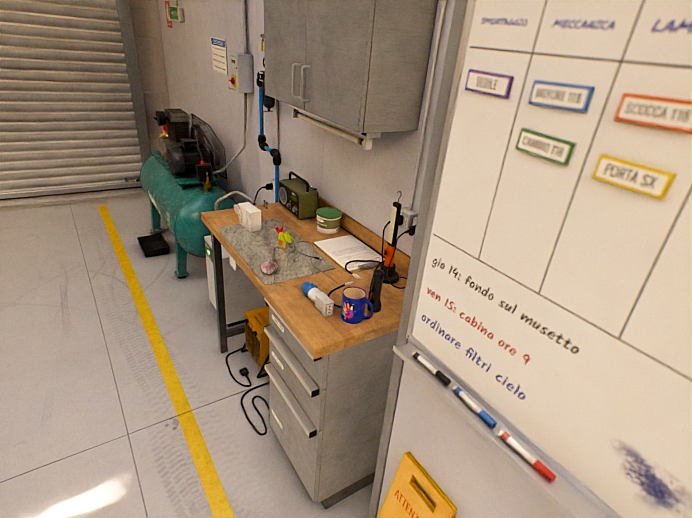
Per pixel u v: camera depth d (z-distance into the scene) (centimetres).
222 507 181.8
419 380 129.8
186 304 304.2
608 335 78.1
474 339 105.8
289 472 197.7
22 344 257.8
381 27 137.3
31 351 253.2
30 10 387.4
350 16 141.2
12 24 385.2
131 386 235.2
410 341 129.7
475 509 120.1
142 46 445.3
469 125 94.4
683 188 64.7
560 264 83.0
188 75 399.3
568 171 78.2
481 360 105.2
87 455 198.4
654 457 76.1
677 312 68.5
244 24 269.3
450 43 94.9
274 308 158.8
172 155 307.9
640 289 72.2
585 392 84.1
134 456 199.3
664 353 71.3
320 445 161.7
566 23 73.9
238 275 271.0
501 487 109.9
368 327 147.7
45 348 256.1
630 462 79.7
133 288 316.5
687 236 65.5
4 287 306.0
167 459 199.1
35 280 316.2
